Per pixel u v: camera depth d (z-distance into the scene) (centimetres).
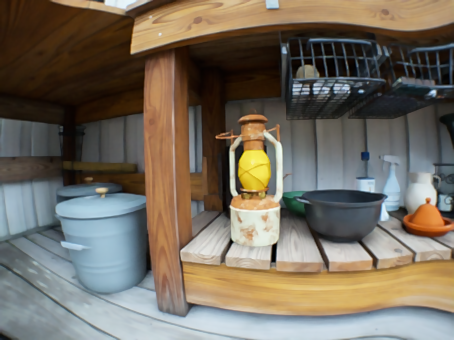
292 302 42.7
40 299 44.1
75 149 131.3
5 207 80.3
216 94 86.7
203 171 75.2
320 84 51.3
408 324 33.5
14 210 86.0
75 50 58.0
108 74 84.4
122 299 55.4
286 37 62.4
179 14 43.1
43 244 86.9
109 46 61.3
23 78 64.3
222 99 90.3
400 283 35.0
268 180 53.1
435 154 73.2
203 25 41.5
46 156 106.6
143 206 66.4
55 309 41.9
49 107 106.1
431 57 53.3
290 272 42.7
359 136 85.8
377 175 82.2
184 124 53.2
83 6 37.1
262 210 49.0
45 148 111.7
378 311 40.7
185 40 43.5
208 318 49.6
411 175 58.5
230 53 74.8
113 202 61.6
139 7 44.0
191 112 105.3
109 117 114.5
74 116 123.5
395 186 68.5
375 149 82.0
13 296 43.5
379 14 30.4
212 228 64.7
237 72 92.8
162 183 48.9
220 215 80.5
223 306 47.4
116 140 119.7
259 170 51.0
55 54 55.8
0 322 36.3
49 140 116.4
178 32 43.3
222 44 68.0
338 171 87.3
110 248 56.8
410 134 76.1
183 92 52.5
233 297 46.5
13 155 86.8
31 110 92.4
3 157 75.7
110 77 88.1
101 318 44.2
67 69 70.8
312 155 92.3
